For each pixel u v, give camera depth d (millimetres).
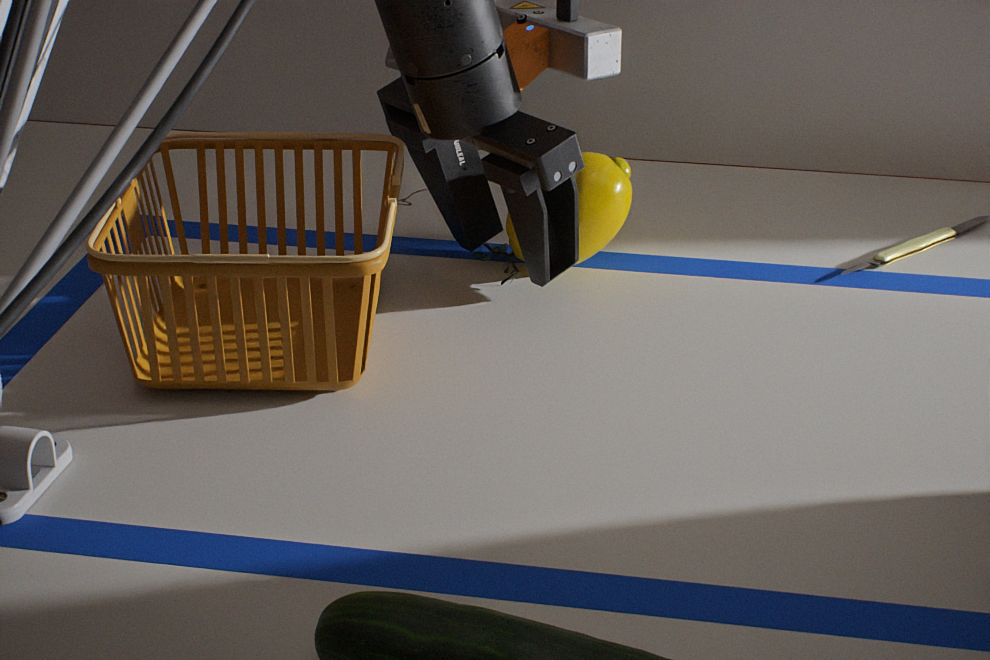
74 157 1095
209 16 1105
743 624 633
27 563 669
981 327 869
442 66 828
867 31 1033
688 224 995
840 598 649
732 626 632
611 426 772
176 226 901
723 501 713
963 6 1016
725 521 699
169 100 1137
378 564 669
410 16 813
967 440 761
